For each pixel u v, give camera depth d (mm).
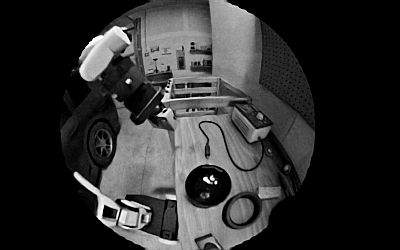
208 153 339
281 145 303
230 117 538
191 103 529
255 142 378
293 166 199
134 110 203
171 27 1578
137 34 1487
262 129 323
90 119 813
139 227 292
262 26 170
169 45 1946
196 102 528
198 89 1053
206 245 86
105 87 134
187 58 2247
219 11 428
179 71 2472
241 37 411
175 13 1250
